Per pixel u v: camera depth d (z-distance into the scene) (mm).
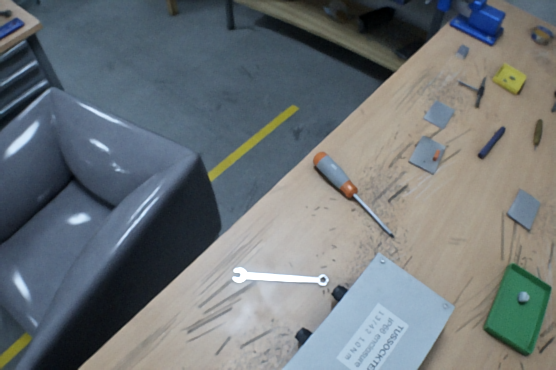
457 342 459
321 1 2363
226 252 555
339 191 618
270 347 469
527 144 680
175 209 889
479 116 728
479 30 930
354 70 2233
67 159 1061
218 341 475
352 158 660
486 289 503
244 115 1997
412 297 429
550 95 783
